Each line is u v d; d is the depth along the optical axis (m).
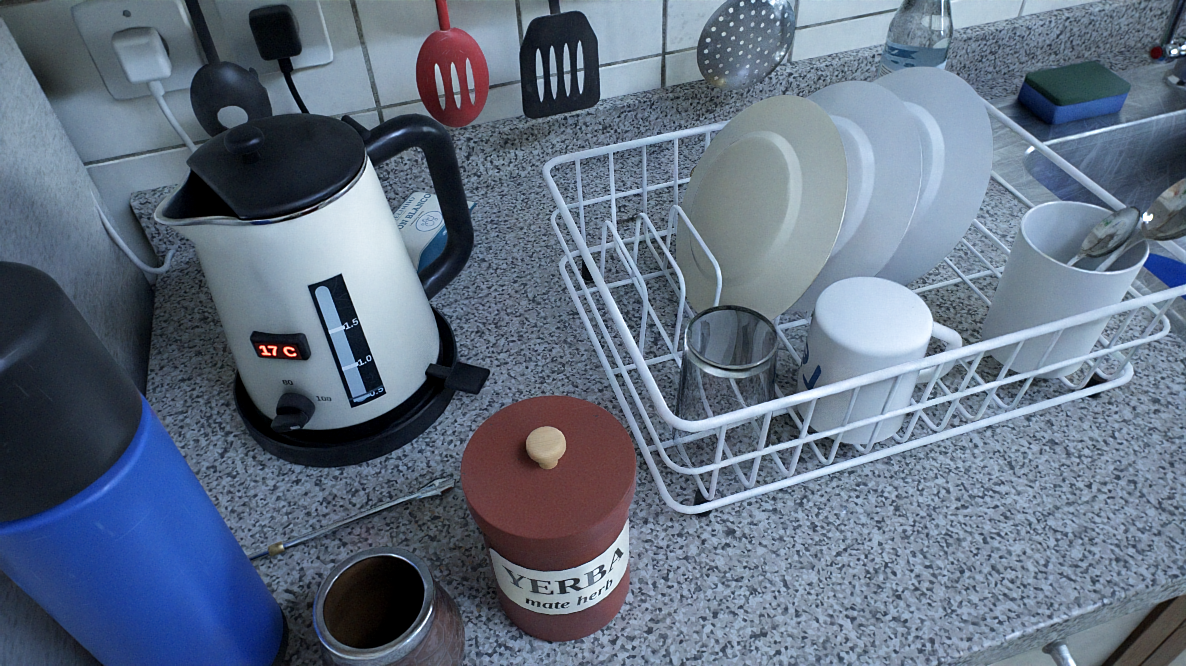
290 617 0.550
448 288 0.776
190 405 0.686
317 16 0.733
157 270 0.784
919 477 0.607
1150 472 0.602
